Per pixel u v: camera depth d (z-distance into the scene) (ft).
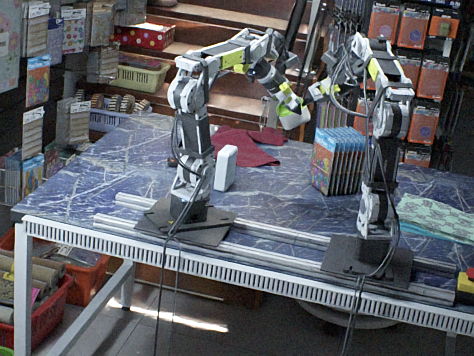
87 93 13.423
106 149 9.486
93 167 8.968
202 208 7.664
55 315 10.949
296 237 7.850
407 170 10.071
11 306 10.118
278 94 7.977
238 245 7.504
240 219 8.002
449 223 8.592
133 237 7.614
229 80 14.112
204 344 11.253
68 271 11.459
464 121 22.321
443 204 8.920
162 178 8.928
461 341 12.065
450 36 10.172
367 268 7.280
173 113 13.764
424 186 9.660
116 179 8.754
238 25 14.385
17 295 8.155
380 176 7.271
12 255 11.116
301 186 9.200
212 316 11.928
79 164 8.996
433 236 8.399
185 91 7.064
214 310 12.083
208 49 7.361
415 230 8.443
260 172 9.423
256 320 11.974
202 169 7.533
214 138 9.992
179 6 14.988
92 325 11.314
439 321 7.065
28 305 8.237
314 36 13.782
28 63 10.252
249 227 7.927
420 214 8.706
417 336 12.068
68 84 13.564
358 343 11.726
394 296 7.200
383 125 7.048
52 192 8.266
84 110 12.180
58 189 8.348
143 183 8.747
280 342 11.524
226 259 7.454
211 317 11.900
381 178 7.278
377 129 7.174
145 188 8.637
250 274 7.338
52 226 7.630
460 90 10.968
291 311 12.318
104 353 10.756
